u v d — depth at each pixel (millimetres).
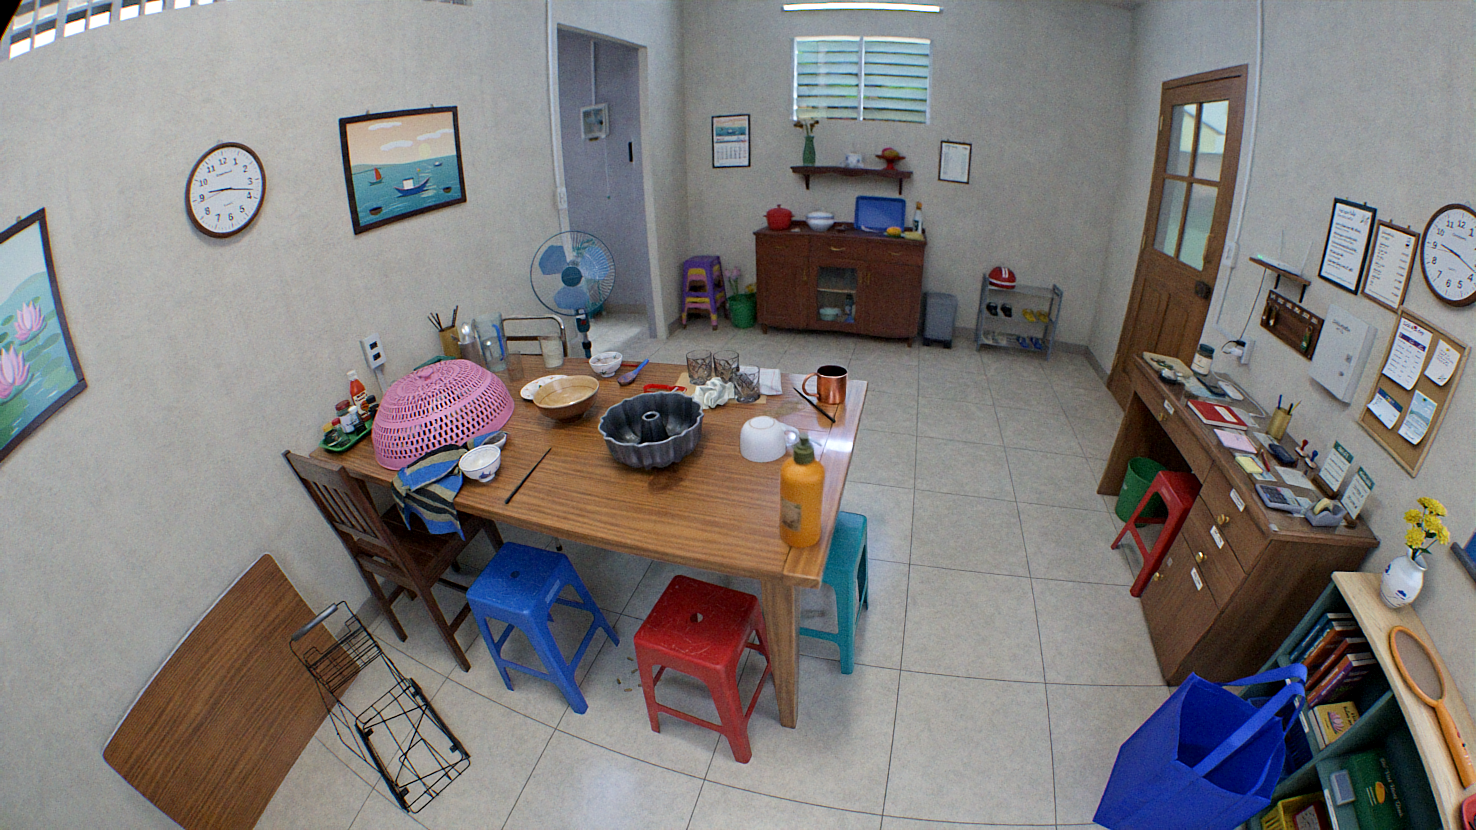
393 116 1203
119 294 397
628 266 4381
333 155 1029
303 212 991
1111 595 1748
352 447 1226
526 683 1402
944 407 3050
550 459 1194
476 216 1829
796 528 928
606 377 1608
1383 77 563
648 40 2715
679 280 4085
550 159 2210
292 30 633
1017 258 3666
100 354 367
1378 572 839
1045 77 2830
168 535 634
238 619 841
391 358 1539
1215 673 1275
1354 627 790
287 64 687
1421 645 550
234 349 851
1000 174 3340
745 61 3210
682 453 1150
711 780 1198
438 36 1237
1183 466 2111
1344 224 978
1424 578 642
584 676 1456
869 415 2945
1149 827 869
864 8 2810
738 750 1212
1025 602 1751
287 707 942
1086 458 2588
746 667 1534
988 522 2145
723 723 1159
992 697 1420
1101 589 1779
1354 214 915
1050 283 3704
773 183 3747
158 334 562
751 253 4113
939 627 1672
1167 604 1443
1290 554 974
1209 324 2018
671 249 3835
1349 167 883
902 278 3558
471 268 1883
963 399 3150
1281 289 1418
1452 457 585
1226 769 929
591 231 4245
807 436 856
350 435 1283
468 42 1399
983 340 4097
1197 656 1244
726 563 919
